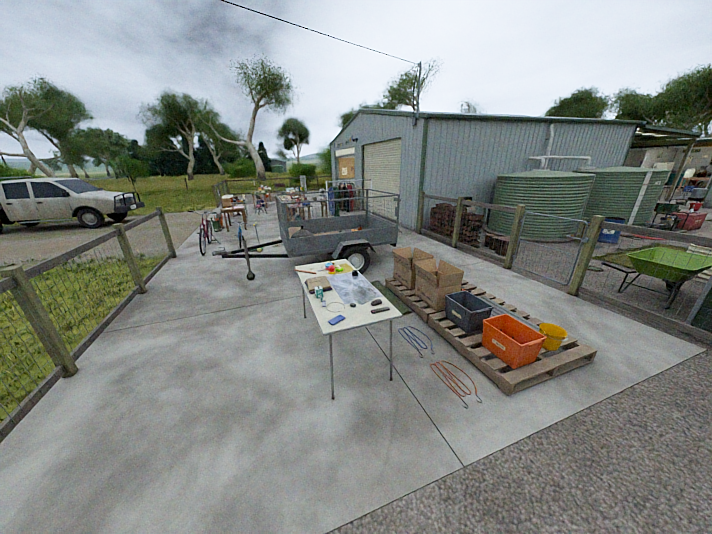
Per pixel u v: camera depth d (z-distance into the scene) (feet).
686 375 7.855
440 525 4.785
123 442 6.429
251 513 5.032
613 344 9.242
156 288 14.796
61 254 9.004
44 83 132.884
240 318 11.576
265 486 5.451
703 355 8.611
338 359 8.947
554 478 5.432
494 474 5.535
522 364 7.687
